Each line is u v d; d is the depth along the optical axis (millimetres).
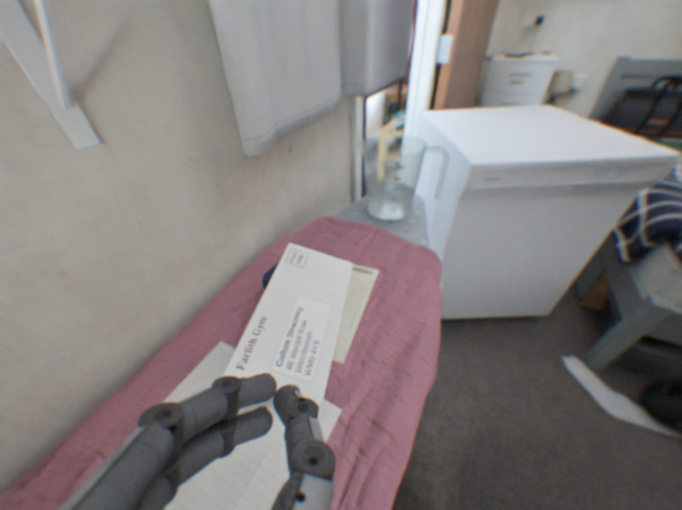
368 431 277
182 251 384
